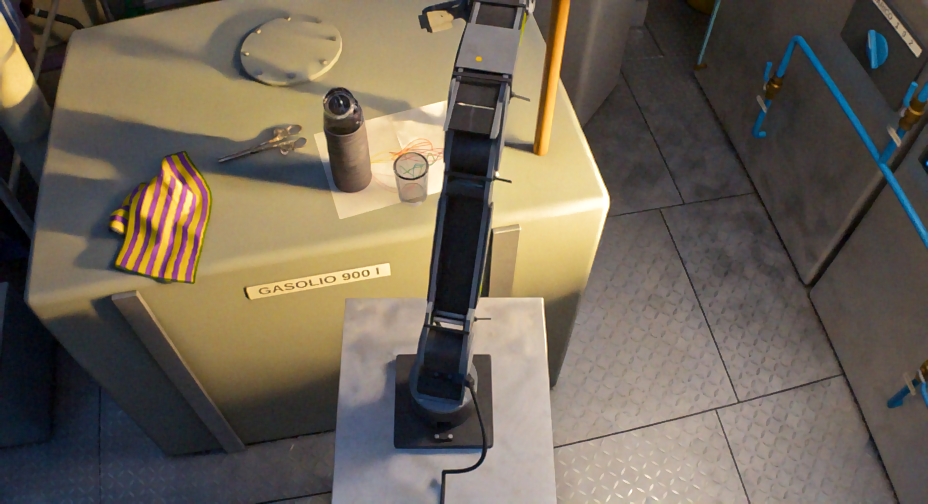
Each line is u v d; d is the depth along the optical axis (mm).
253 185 1320
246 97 1442
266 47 1507
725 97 2475
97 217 1276
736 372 2036
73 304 1211
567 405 1978
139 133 1389
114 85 1464
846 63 1780
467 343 947
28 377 1803
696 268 2224
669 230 2300
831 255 2047
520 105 1440
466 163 889
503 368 1113
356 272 1322
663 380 2022
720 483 1860
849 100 1801
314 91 1452
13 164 1679
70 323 1256
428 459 1034
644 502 1833
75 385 1961
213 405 1626
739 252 2260
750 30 2220
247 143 1375
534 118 1422
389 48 1524
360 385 1093
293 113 1419
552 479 1021
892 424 1813
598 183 1340
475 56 880
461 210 950
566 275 1501
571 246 1413
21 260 2185
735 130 2451
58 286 1195
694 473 1876
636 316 2130
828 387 2011
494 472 1025
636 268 2220
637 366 2044
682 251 2257
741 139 2421
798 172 2113
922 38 1477
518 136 1395
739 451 1909
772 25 2090
